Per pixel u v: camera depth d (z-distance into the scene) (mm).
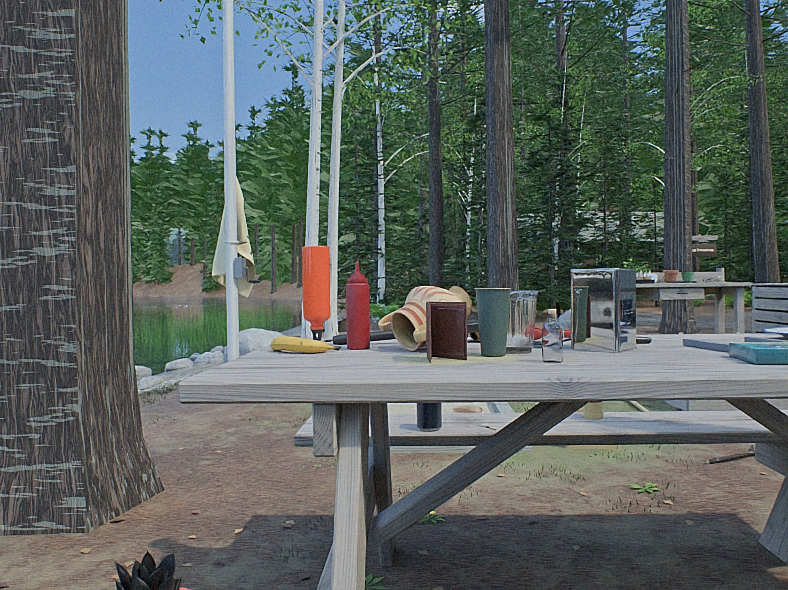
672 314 9475
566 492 2407
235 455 3002
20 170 2105
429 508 1241
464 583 1686
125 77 2394
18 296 2107
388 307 11768
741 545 1885
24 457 2095
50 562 1830
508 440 1233
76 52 2128
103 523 2132
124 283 2387
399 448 3006
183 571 1773
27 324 2110
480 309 1177
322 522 2139
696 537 1955
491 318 1163
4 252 2101
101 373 2249
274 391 919
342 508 905
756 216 17404
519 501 2318
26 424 2101
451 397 909
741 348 1067
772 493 2339
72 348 2126
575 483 2513
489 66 9995
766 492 2352
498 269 9872
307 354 1264
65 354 2124
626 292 1239
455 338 1134
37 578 1727
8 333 2104
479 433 1757
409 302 1299
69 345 2125
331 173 8295
